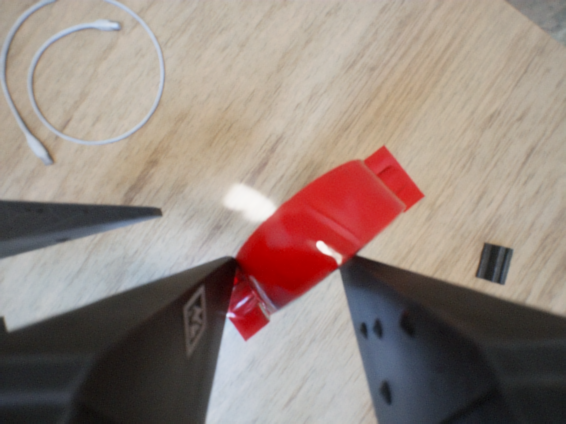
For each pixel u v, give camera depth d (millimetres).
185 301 64
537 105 332
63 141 301
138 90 306
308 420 312
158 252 305
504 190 328
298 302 313
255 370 310
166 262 306
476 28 328
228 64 312
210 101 310
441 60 326
